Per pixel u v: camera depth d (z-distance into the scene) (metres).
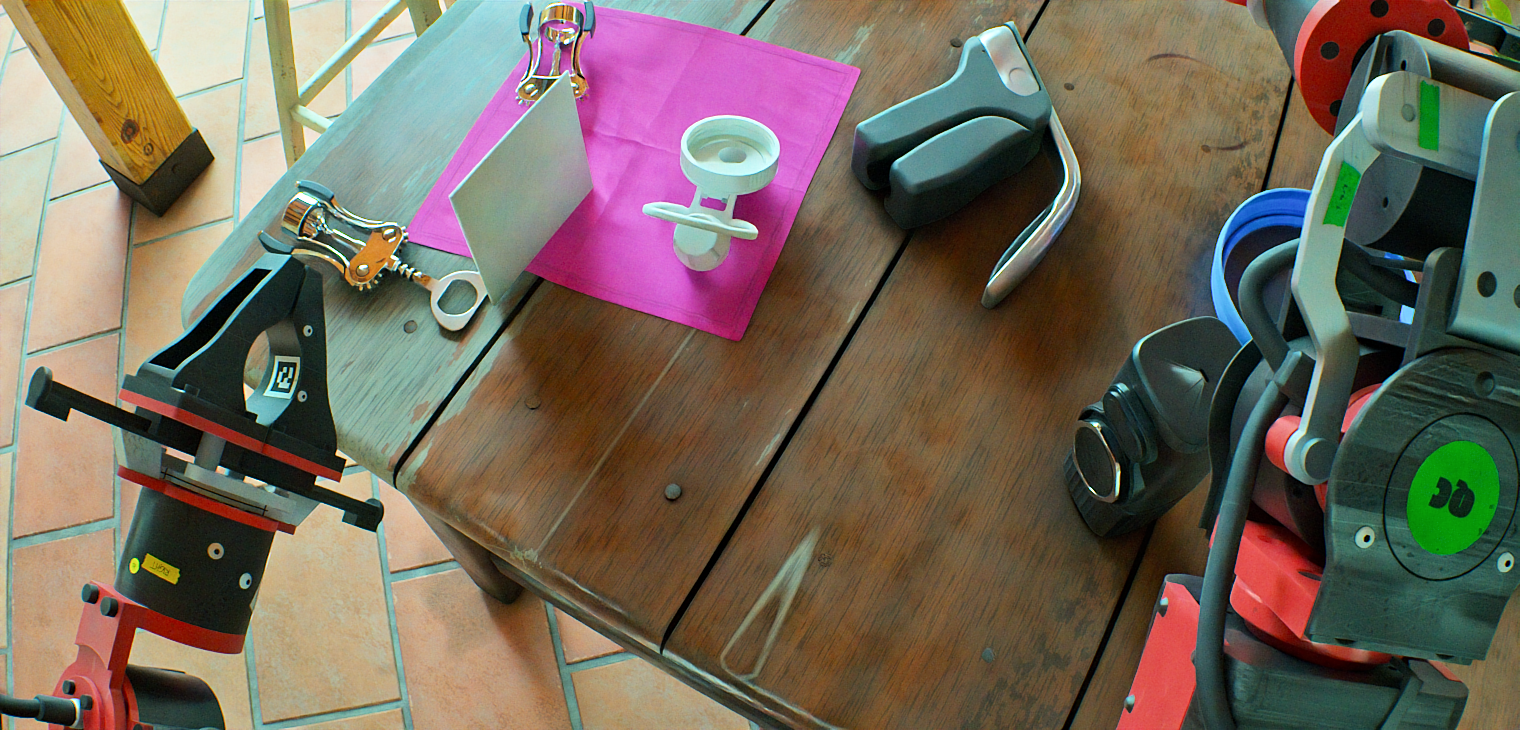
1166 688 0.241
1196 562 0.610
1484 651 0.192
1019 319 0.698
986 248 0.728
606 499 0.630
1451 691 0.206
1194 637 0.233
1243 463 0.225
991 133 0.717
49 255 1.654
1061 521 0.624
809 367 0.678
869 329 0.693
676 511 0.627
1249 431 0.227
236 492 0.339
